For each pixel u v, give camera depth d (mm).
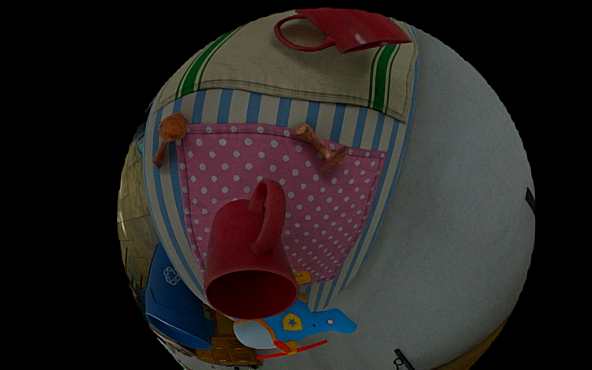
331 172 192
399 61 124
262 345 164
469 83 94
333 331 707
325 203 213
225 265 87
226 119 110
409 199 305
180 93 59
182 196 122
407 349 282
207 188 136
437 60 123
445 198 228
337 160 146
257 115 122
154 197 99
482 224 162
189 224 140
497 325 65
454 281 208
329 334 762
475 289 160
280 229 104
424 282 273
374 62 122
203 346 592
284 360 1312
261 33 55
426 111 219
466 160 176
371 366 414
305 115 142
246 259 95
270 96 116
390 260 366
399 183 324
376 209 264
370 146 194
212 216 154
